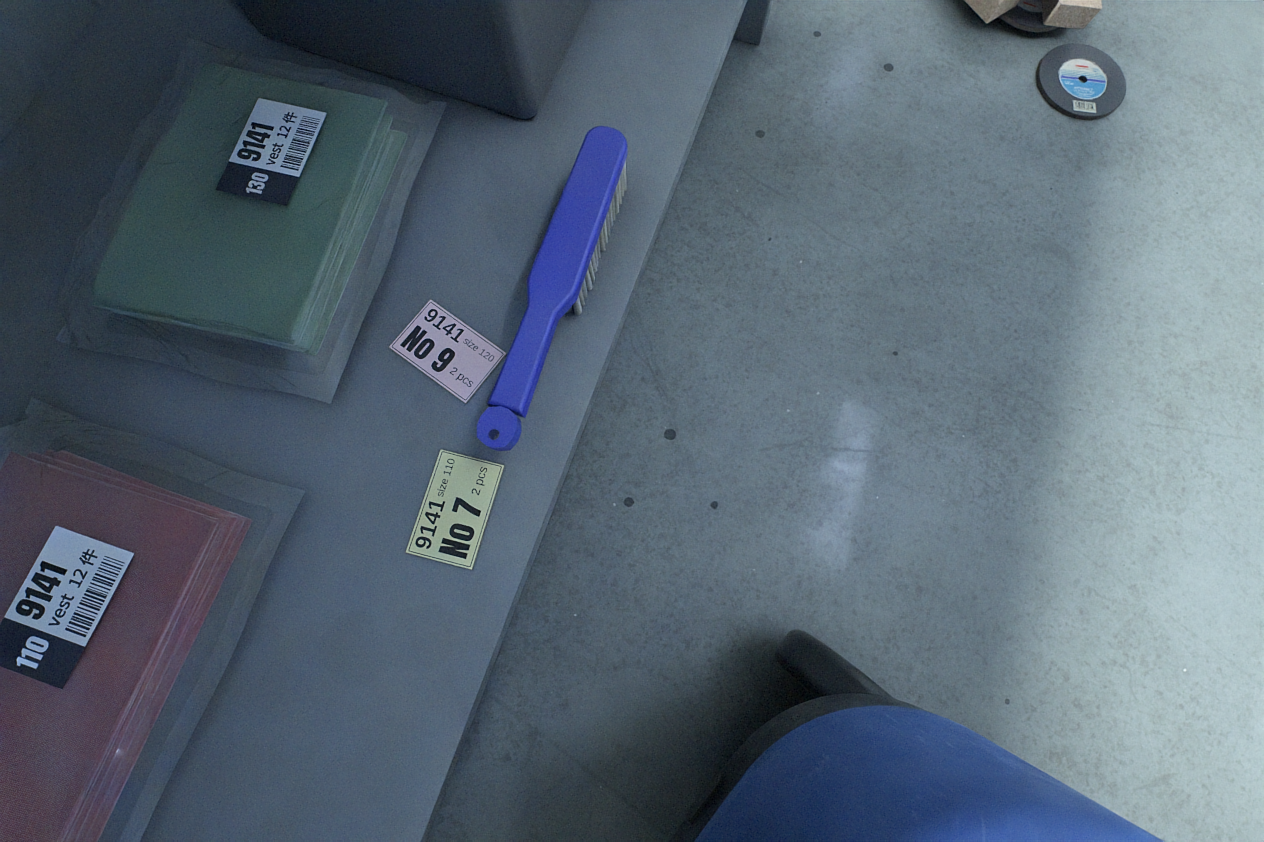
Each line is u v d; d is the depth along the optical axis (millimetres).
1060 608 581
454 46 419
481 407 420
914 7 756
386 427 415
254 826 354
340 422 415
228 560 382
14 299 431
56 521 352
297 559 392
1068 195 694
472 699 374
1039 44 747
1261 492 614
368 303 437
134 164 460
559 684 553
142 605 342
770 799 286
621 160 409
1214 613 583
